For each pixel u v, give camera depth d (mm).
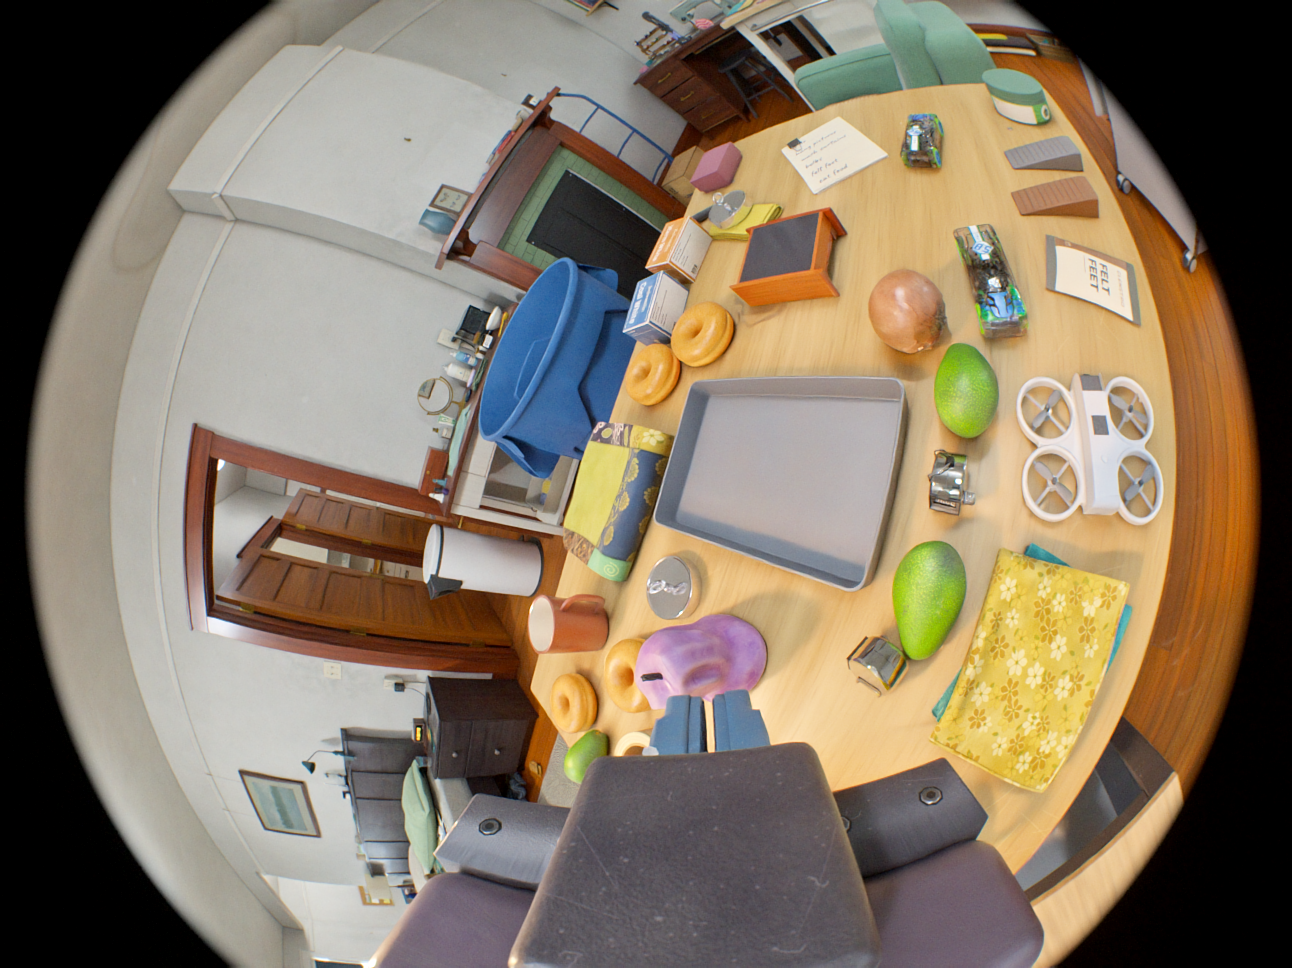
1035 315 180
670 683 288
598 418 1069
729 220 461
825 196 375
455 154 1111
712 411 461
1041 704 126
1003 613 172
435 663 1953
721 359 472
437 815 1581
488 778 1861
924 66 240
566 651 492
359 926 1686
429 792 1692
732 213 453
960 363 201
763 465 388
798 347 384
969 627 207
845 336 339
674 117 1954
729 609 386
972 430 204
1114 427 117
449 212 1152
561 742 1782
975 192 209
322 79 474
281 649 1340
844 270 347
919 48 199
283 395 1205
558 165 1400
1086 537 141
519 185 1312
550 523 1951
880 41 412
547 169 1379
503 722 1843
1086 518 143
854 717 258
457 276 1457
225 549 1697
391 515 3906
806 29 742
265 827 1083
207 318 798
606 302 971
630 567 512
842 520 310
